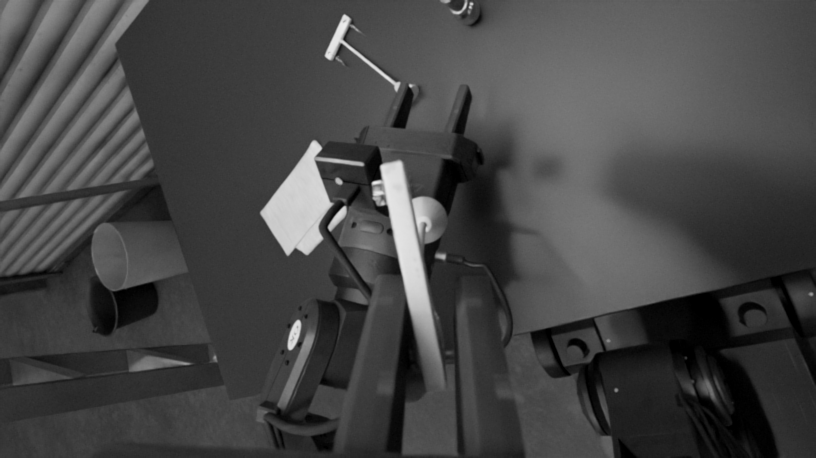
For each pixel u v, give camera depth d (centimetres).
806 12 33.7
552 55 43.4
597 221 43.0
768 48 35.1
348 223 36.8
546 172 45.0
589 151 42.7
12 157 160.6
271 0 61.7
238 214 70.8
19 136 150.9
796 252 35.6
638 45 39.6
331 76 57.8
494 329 9.4
